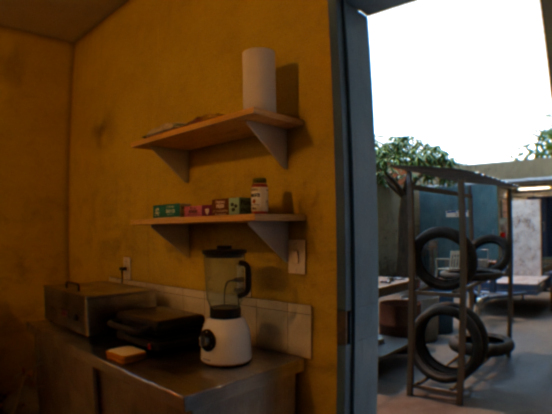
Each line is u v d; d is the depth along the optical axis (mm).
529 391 3083
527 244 7253
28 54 2665
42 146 2740
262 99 1420
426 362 3421
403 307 4393
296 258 1500
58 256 2802
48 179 2768
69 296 1823
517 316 5814
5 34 2553
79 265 2730
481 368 3736
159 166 2099
